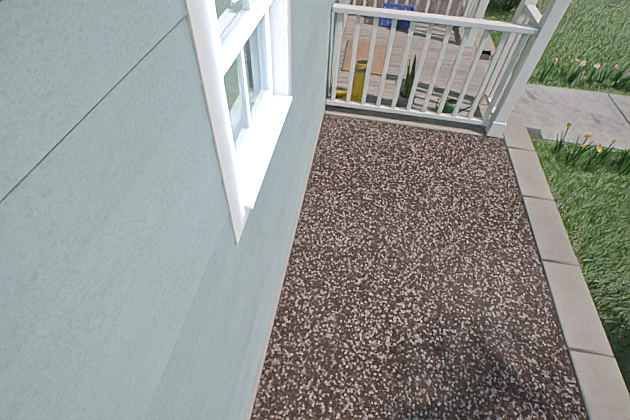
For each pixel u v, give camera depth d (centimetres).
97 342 42.6
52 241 33.7
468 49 412.4
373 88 347.5
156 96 47.8
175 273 61.7
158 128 49.3
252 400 161.0
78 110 34.3
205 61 60.1
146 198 49.3
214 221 78.0
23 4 27.6
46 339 34.9
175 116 53.5
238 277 105.9
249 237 112.7
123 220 44.8
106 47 36.9
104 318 43.4
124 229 45.2
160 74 48.1
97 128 37.7
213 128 68.3
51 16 30.1
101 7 35.5
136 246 48.3
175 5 48.8
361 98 315.5
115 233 43.5
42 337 34.4
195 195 65.9
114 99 39.7
